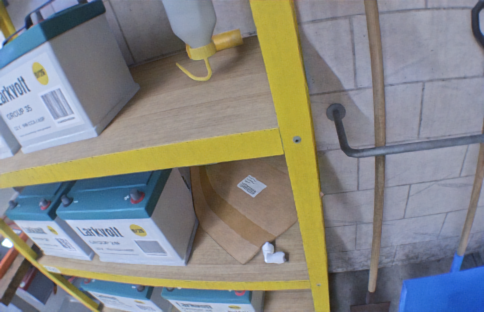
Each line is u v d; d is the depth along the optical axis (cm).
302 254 57.5
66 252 70.3
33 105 40.0
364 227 111.8
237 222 68.5
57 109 40.1
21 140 45.8
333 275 136.5
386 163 89.4
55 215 59.9
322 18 63.7
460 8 55.1
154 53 74.4
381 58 61.2
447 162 85.7
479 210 98.8
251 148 33.1
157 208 54.9
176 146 34.2
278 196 71.9
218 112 37.3
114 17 68.1
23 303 71.5
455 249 117.6
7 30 68.6
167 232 57.2
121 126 42.7
